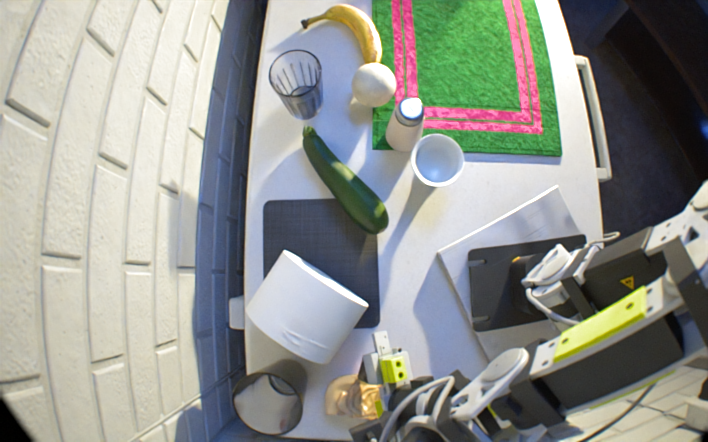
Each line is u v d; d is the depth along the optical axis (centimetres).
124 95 39.2
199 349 57.6
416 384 39.2
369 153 62.0
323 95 64.5
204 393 56.4
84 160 31.8
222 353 67.7
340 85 65.0
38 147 24.4
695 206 22.6
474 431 26.5
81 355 27.1
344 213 59.4
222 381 66.4
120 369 33.5
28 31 21.5
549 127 63.0
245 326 55.4
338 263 57.5
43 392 19.8
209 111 68.6
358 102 64.2
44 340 22.4
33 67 22.8
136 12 39.6
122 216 39.1
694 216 22.1
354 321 46.7
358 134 62.8
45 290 23.9
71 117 29.3
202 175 65.5
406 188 60.6
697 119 139.7
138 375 37.1
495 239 56.8
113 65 36.7
